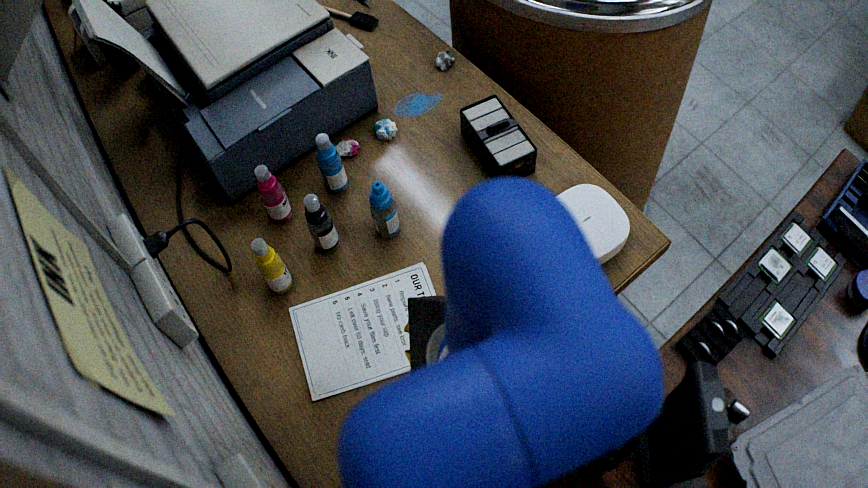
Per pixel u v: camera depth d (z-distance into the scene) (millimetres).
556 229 327
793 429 577
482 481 279
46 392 280
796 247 705
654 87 1166
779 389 636
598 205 932
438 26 2287
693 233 1795
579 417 284
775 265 696
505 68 1188
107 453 287
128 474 314
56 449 250
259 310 934
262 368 889
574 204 936
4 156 439
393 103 1110
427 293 927
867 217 725
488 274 326
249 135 942
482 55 1214
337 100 1015
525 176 1011
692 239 1786
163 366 593
